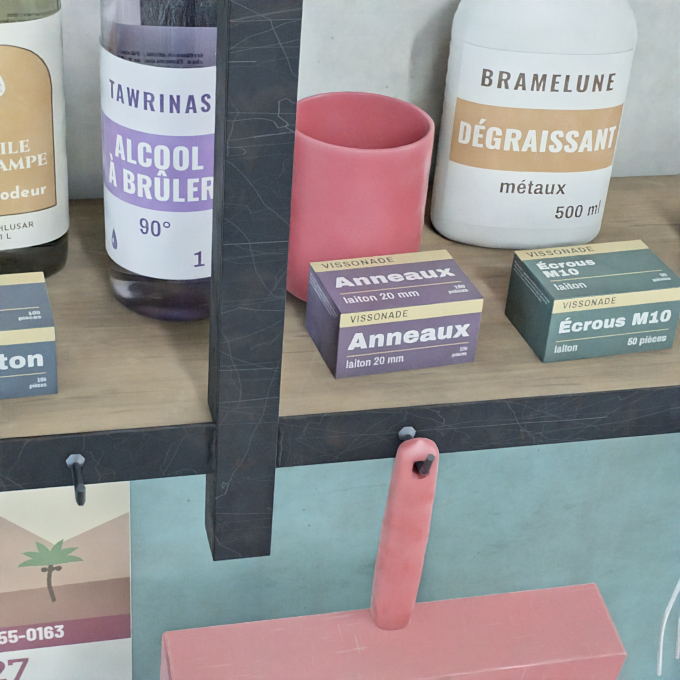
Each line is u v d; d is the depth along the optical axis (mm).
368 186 723
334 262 728
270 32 556
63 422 659
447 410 688
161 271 720
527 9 760
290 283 772
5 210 733
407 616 733
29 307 669
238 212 597
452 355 722
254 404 655
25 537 996
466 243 837
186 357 714
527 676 736
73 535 1005
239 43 556
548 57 770
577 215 829
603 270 741
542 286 723
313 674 711
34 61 698
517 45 766
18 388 671
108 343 720
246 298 622
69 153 847
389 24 849
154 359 711
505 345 746
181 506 1016
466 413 691
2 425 654
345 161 715
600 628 752
